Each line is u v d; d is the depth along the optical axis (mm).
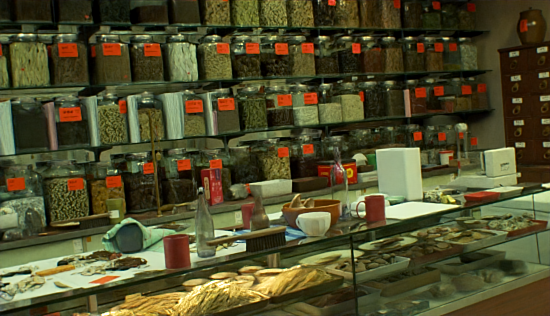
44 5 3466
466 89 5438
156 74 3834
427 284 2965
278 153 4349
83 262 2146
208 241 2039
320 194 4170
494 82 5616
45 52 3459
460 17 5458
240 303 2096
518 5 5347
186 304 2055
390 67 4950
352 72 4717
